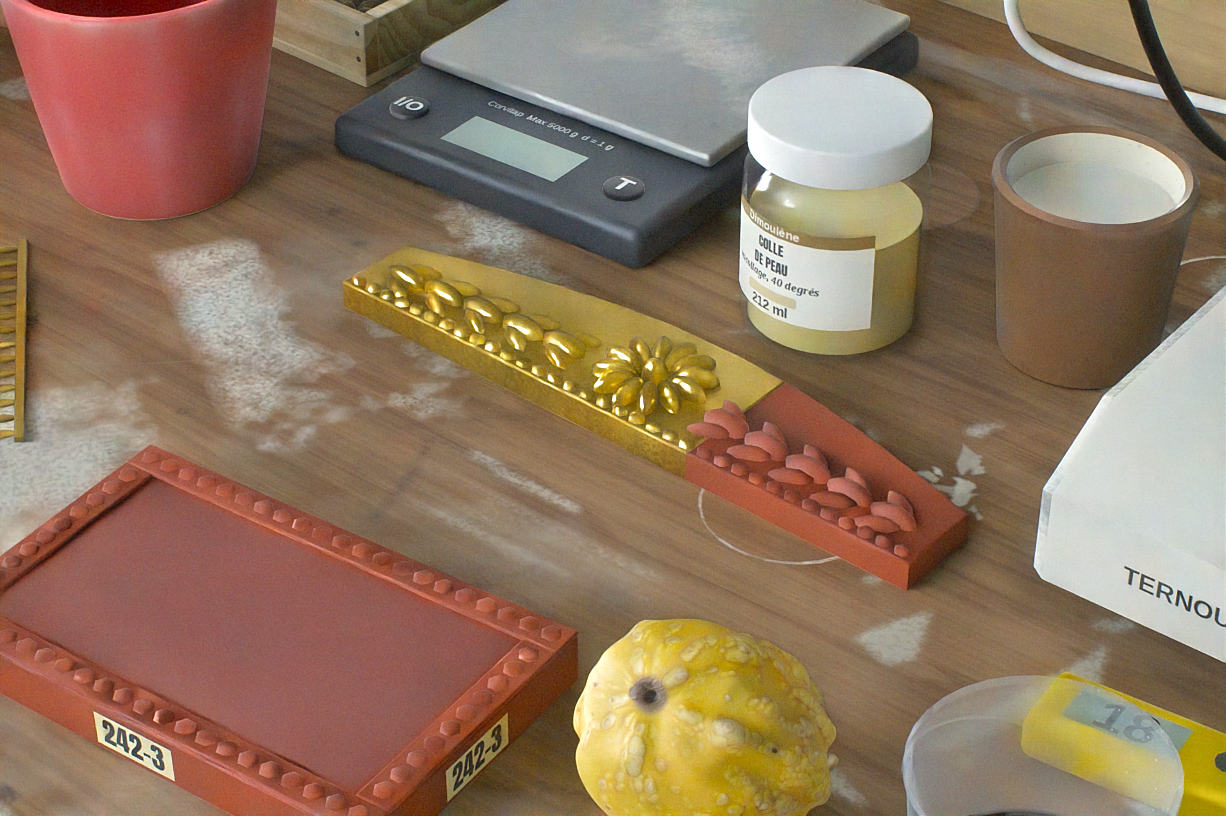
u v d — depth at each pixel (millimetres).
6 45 1157
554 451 912
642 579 856
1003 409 931
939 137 1085
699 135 1026
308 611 815
